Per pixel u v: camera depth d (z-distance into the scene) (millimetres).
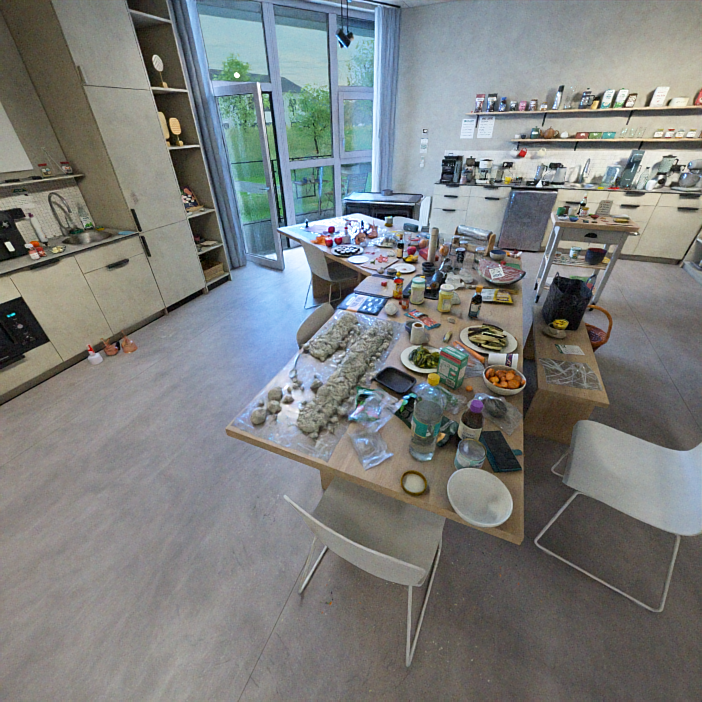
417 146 5434
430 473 1068
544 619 1357
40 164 2740
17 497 1857
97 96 2572
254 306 3748
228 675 1238
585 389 1835
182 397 2514
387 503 1312
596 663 1244
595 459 1451
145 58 3234
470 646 1292
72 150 2865
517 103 4669
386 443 1171
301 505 1783
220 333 3277
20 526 1721
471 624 1348
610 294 3812
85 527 1709
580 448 1503
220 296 3987
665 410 2301
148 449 2115
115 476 1956
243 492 1853
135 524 1717
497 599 1416
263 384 2620
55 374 2768
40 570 1547
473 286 2222
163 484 1905
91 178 2953
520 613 1375
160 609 1412
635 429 2167
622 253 4632
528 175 5047
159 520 1731
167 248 3407
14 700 1195
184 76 3184
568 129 4602
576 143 4642
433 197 5216
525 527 1663
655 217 4293
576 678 1212
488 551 1574
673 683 1196
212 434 2207
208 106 3741
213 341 3158
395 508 1295
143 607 1419
